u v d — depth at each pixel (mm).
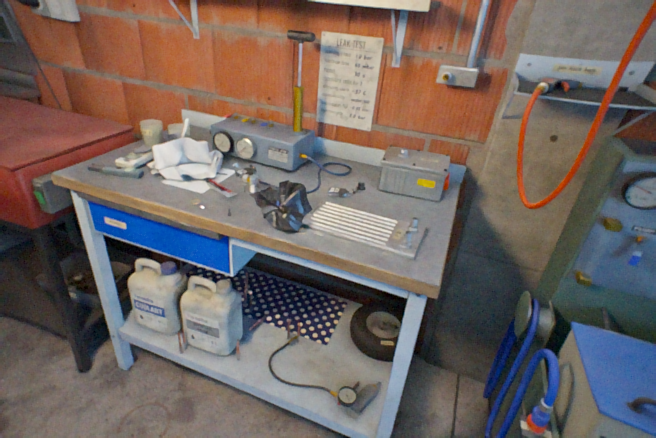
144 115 1742
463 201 1372
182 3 1438
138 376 1591
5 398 1502
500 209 1316
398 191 1198
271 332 1533
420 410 1548
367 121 1366
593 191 965
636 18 996
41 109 1581
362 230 984
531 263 1360
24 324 1786
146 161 1251
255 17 1359
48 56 1795
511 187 1271
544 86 947
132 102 1735
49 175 1211
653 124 1089
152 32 1538
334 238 964
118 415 1450
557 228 1275
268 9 1330
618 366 847
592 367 836
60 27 1696
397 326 1517
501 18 1100
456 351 1652
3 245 1943
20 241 2002
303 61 1363
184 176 1181
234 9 1375
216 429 1427
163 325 1461
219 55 1475
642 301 986
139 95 1703
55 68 1812
